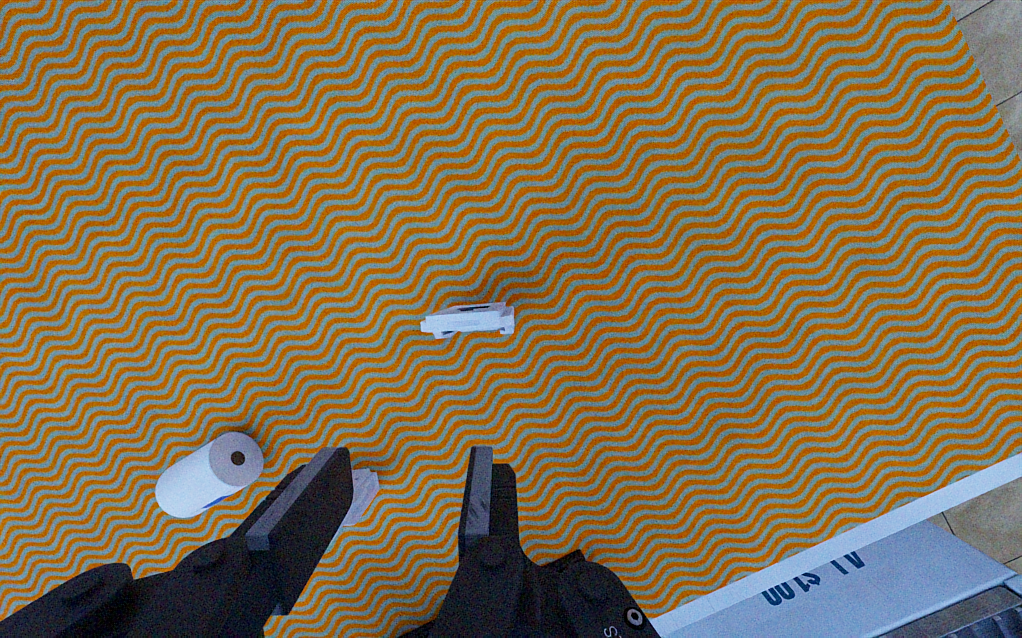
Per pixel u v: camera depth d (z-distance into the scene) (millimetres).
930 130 379
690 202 401
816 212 394
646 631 56
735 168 394
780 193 394
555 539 452
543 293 421
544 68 395
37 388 471
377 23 399
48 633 57
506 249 418
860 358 408
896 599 812
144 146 429
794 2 374
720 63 384
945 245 390
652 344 420
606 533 447
